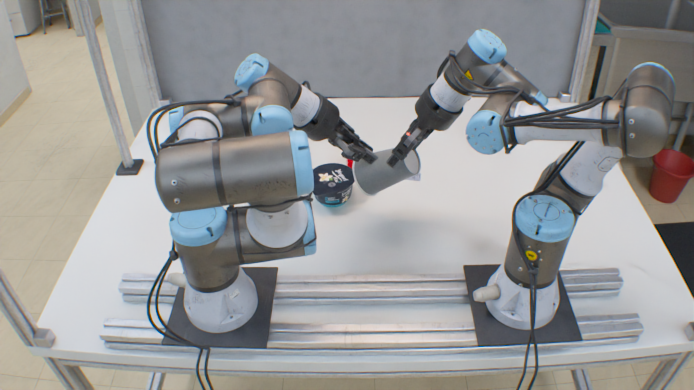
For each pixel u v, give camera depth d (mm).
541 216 761
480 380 1664
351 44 1463
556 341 829
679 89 1856
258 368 888
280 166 572
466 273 954
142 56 1453
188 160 562
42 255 2160
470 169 1278
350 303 962
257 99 771
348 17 1413
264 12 1408
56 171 2663
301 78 1542
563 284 922
